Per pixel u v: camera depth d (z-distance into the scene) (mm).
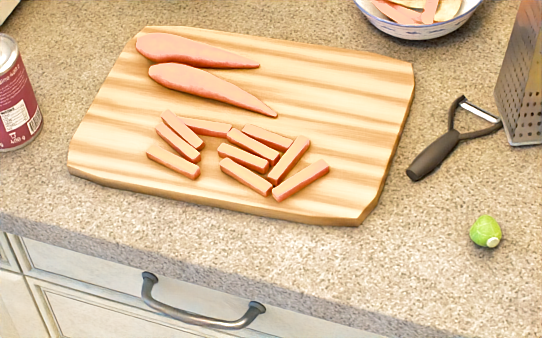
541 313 1103
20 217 1253
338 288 1147
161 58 1343
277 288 1161
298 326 1278
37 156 1307
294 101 1298
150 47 1342
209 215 1225
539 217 1177
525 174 1216
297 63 1337
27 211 1255
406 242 1175
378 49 1362
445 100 1297
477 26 1370
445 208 1198
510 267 1141
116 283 1363
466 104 1282
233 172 1224
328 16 1408
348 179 1216
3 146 1310
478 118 1274
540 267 1138
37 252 1382
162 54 1340
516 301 1115
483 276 1138
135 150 1275
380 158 1230
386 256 1166
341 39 1380
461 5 1375
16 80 1263
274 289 1164
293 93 1306
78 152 1282
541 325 1094
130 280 1345
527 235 1164
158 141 1280
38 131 1327
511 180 1213
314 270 1164
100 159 1272
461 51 1345
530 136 1226
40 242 1362
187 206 1236
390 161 1237
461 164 1234
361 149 1241
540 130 1221
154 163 1259
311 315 1173
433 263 1154
